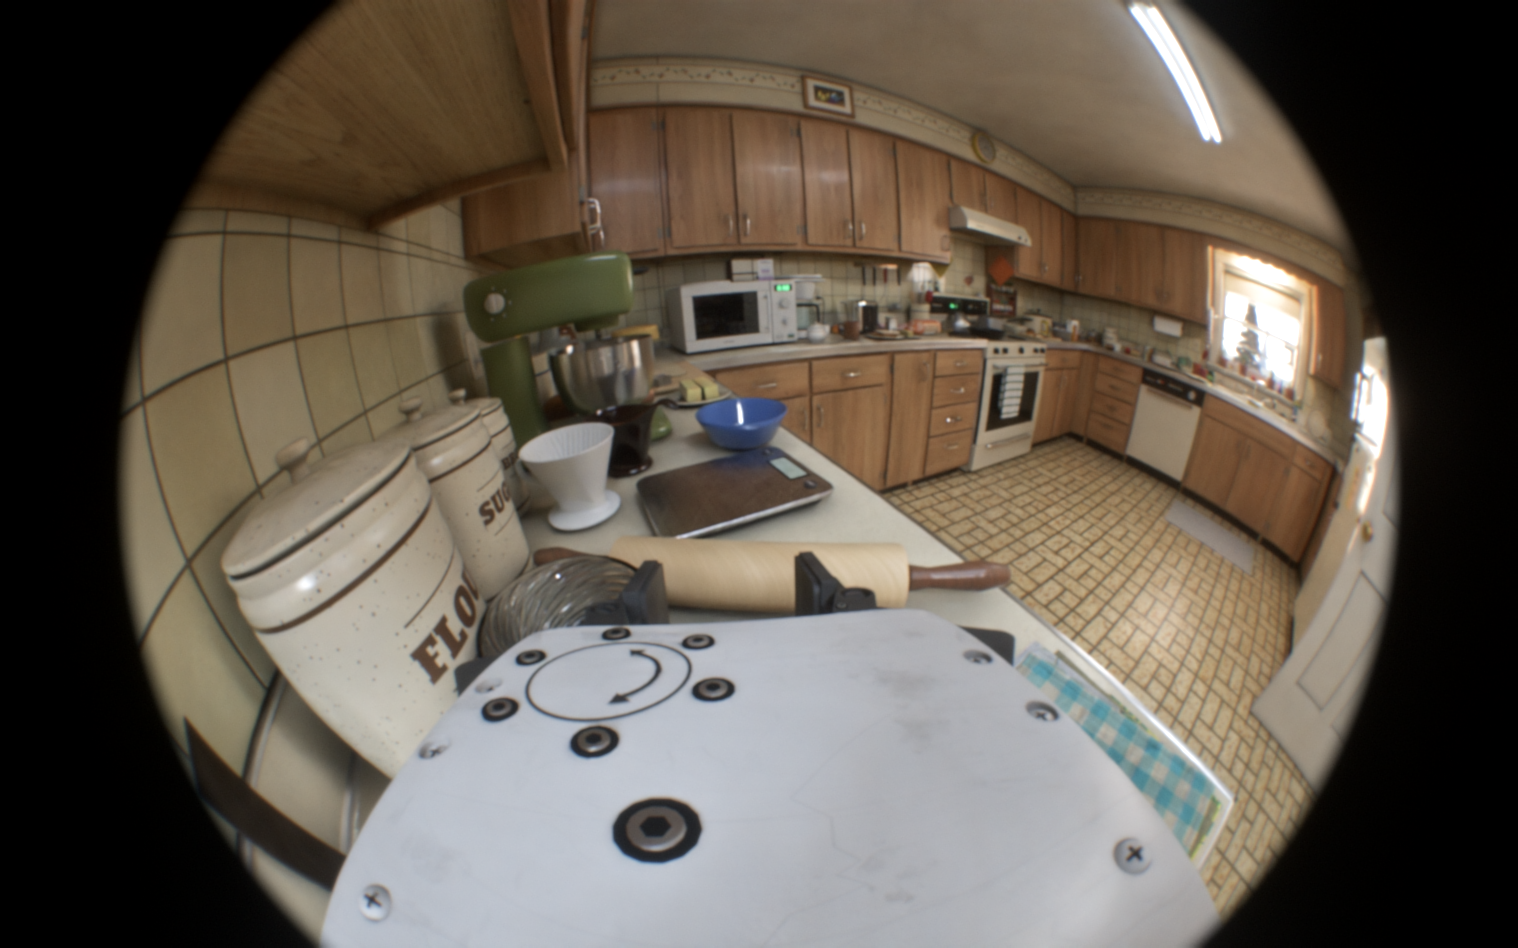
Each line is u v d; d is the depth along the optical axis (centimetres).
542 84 16.2
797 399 174.0
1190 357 186.5
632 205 137.8
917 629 7.1
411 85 9.4
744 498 46.8
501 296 52.7
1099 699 19.5
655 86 112.0
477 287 50.7
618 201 134.7
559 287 56.6
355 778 13.1
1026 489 224.1
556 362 61.9
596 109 109.8
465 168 28.1
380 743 11.7
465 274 67.7
